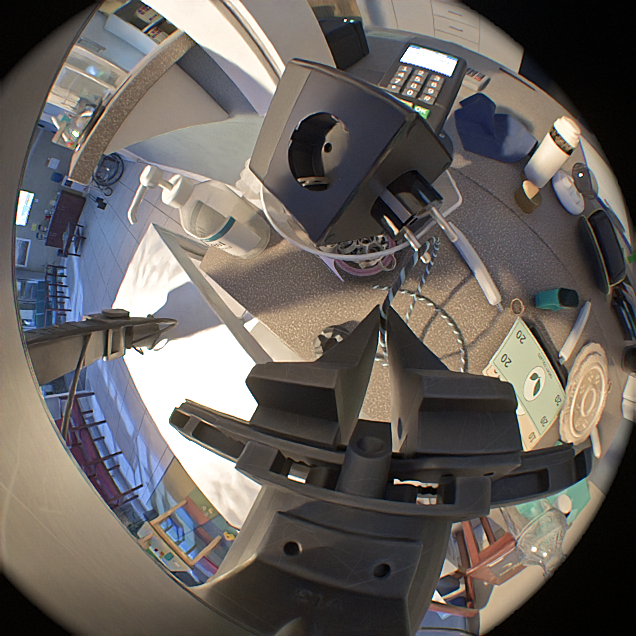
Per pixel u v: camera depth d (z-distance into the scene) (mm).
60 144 2232
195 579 1769
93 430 2569
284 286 273
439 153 61
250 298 295
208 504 1422
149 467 1832
